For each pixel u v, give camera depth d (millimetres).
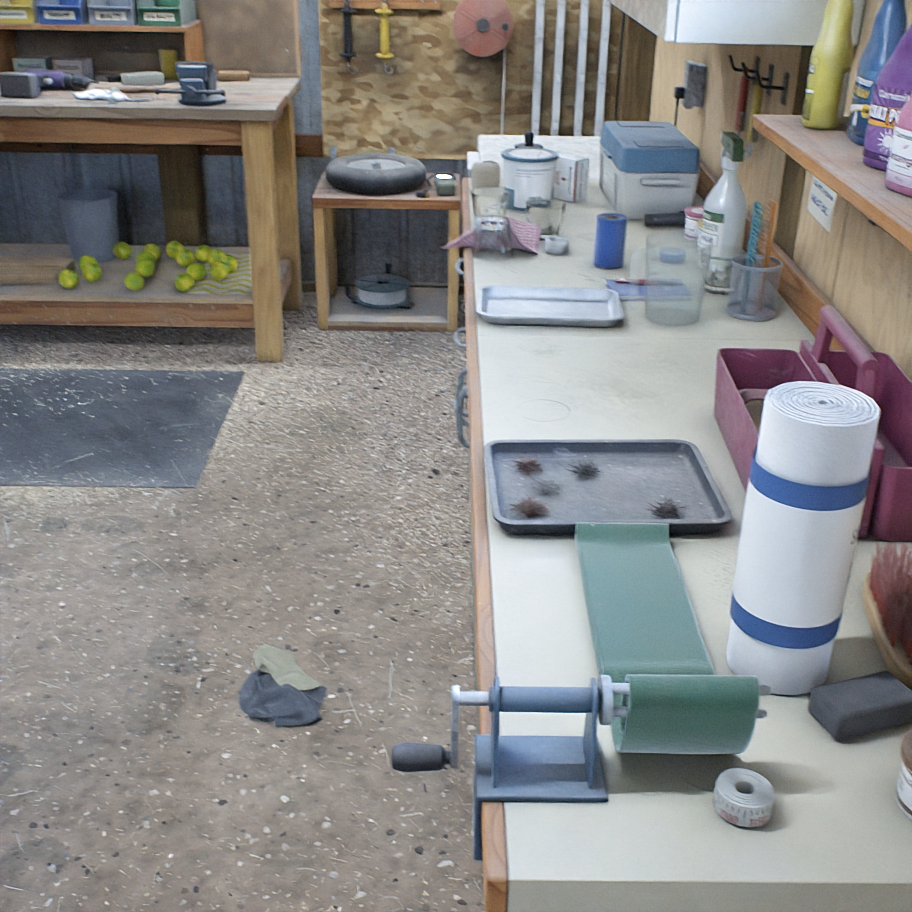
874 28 1526
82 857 2014
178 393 3857
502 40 4251
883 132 1404
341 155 4570
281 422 3667
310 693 2425
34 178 4667
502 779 984
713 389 1786
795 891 899
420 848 2046
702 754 1026
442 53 4398
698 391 1777
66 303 4026
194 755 2256
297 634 2626
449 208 4220
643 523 1344
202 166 4644
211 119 3707
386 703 2409
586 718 999
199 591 2780
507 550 1338
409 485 3295
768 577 1053
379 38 4372
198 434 3571
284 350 4241
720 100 2792
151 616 2681
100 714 2362
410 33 4364
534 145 2922
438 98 4473
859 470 1002
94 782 2183
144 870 1991
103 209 4307
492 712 995
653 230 2625
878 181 1371
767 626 1073
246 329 4435
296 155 4587
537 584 1274
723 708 956
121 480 3287
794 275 2121
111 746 2275
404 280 4594
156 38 4241
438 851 2041
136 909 1915
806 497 1004
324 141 4545
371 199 4204
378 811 2127
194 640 2599
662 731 970
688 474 1513
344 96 4467
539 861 910
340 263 4830
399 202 4209
